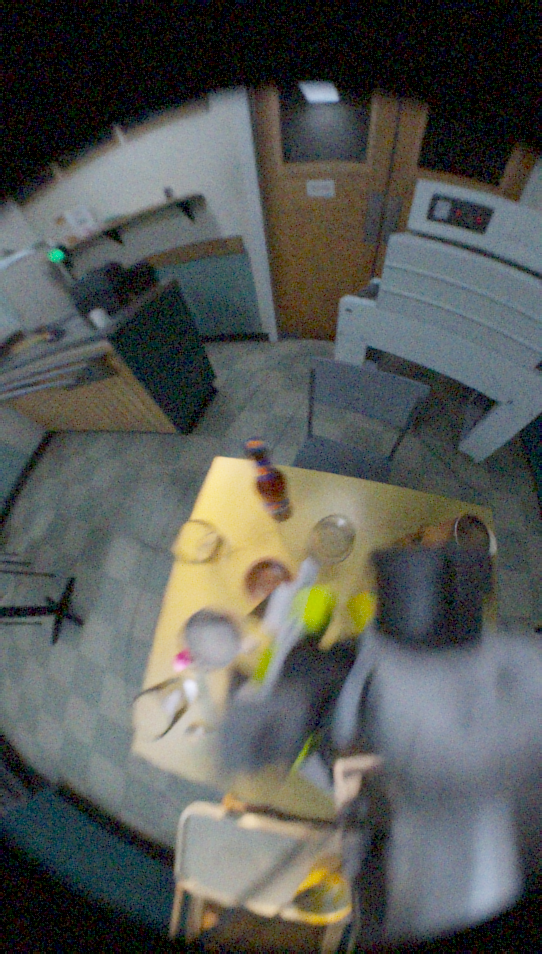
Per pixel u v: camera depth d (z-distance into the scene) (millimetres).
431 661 69
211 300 1526
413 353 927
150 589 1102
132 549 1189
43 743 713
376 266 1145
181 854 188
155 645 355
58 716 796
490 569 62
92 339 624
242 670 179
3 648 918
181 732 296
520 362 655
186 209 788
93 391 973
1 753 623
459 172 2041
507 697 816
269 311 1604
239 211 851
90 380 714
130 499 1316
